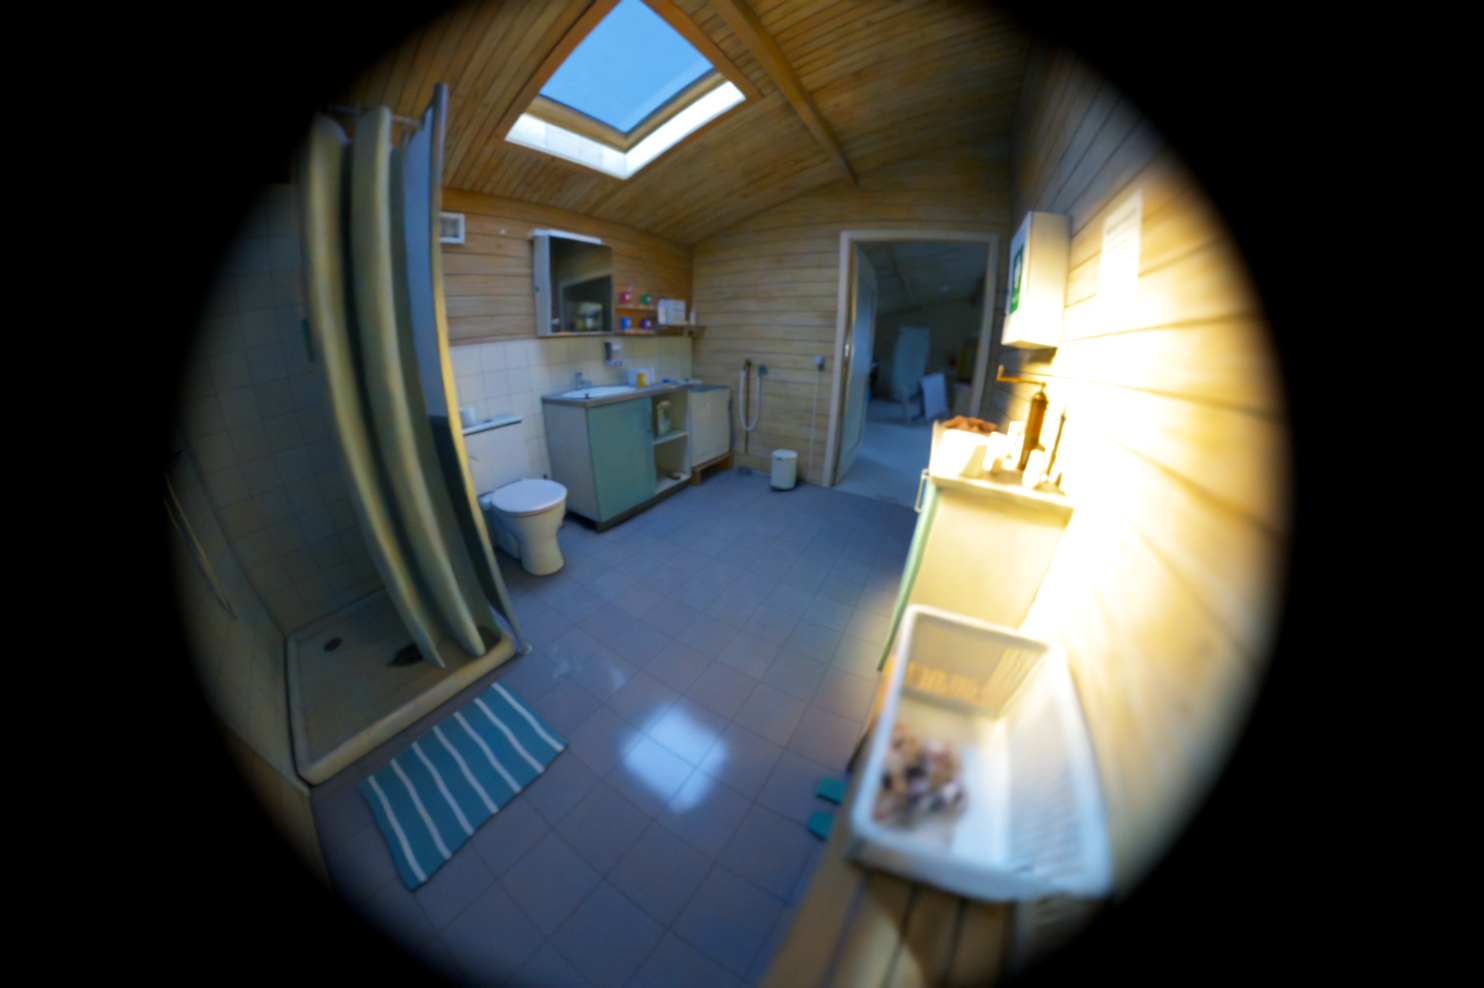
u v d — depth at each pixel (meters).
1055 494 0.710
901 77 1.004
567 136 1.236
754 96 1.130
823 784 0.824
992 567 0.803
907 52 0.849
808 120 1.271
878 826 0.413
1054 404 0.869
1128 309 0.439
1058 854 0.235
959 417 1.345
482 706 0.985
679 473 2.885
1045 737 0.393
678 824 0.731
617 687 1.154
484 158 1.086
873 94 1.137
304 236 0.423
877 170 1.849
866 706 1.082
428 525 0.873
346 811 0.528
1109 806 0.238
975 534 0.806
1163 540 0.318
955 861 0.229
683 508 2.544
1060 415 0.825
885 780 0.479
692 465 2.855
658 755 0.924
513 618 1.185
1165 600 0.287
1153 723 0.235
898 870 0.328
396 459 0.777
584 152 1.348
